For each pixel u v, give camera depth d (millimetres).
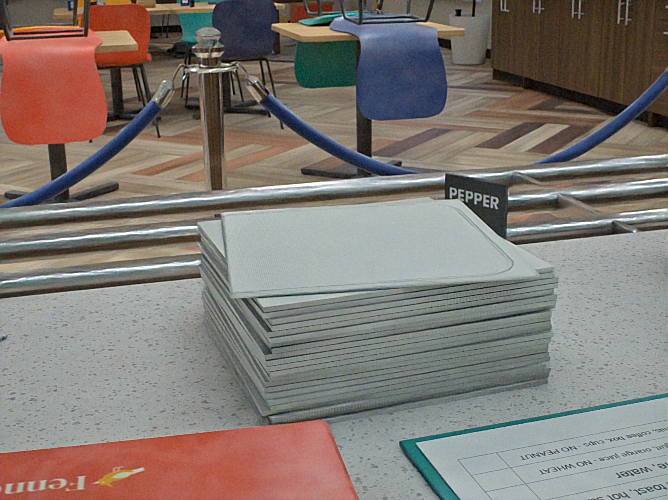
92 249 853
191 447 387
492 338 520
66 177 1993
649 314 634
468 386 521
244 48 5899
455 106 6799
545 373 537
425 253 541
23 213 933
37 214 936
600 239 798
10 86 3646
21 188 4681
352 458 463
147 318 646
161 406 520
